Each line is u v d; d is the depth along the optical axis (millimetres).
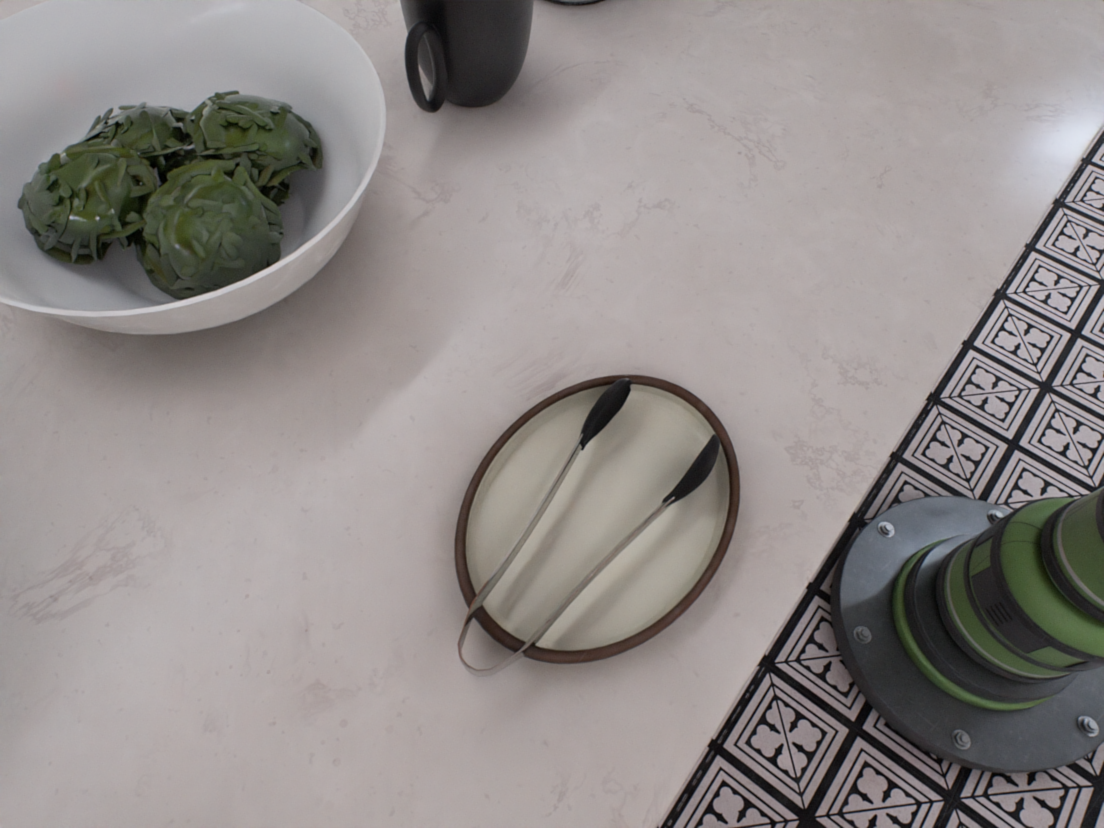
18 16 455
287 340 471
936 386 1507
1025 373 1524
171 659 385
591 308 486
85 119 490
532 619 390
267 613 396
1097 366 1535
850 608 1259
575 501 419
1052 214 1712
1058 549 953
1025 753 1167
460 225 515
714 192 532
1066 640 973
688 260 505
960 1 628
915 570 1234
